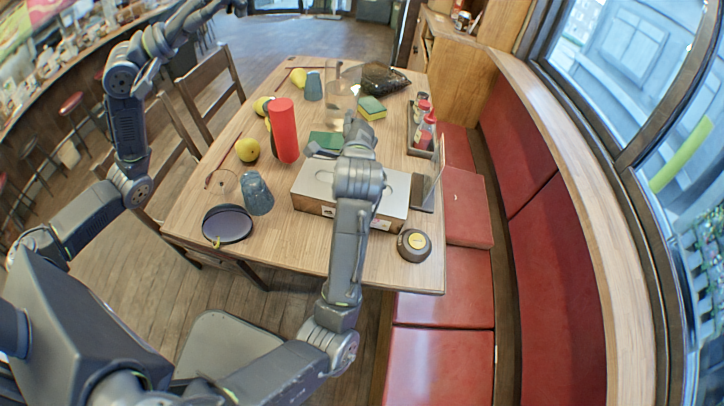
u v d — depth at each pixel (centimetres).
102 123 157.4
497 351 61.9
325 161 55.0
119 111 24.4
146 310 88.7
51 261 16.5
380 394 62.8
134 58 19.8
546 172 62.6
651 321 20.6
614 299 24.2
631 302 23.6
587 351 31.8
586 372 29.3
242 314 99.0
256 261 47.1
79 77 121.4
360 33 331.5
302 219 53.5
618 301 24.0
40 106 84.7
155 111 64.2
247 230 48.7
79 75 120.3
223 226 44.4
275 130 50.0
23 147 66.2
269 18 372.8
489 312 69.5
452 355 61.1
